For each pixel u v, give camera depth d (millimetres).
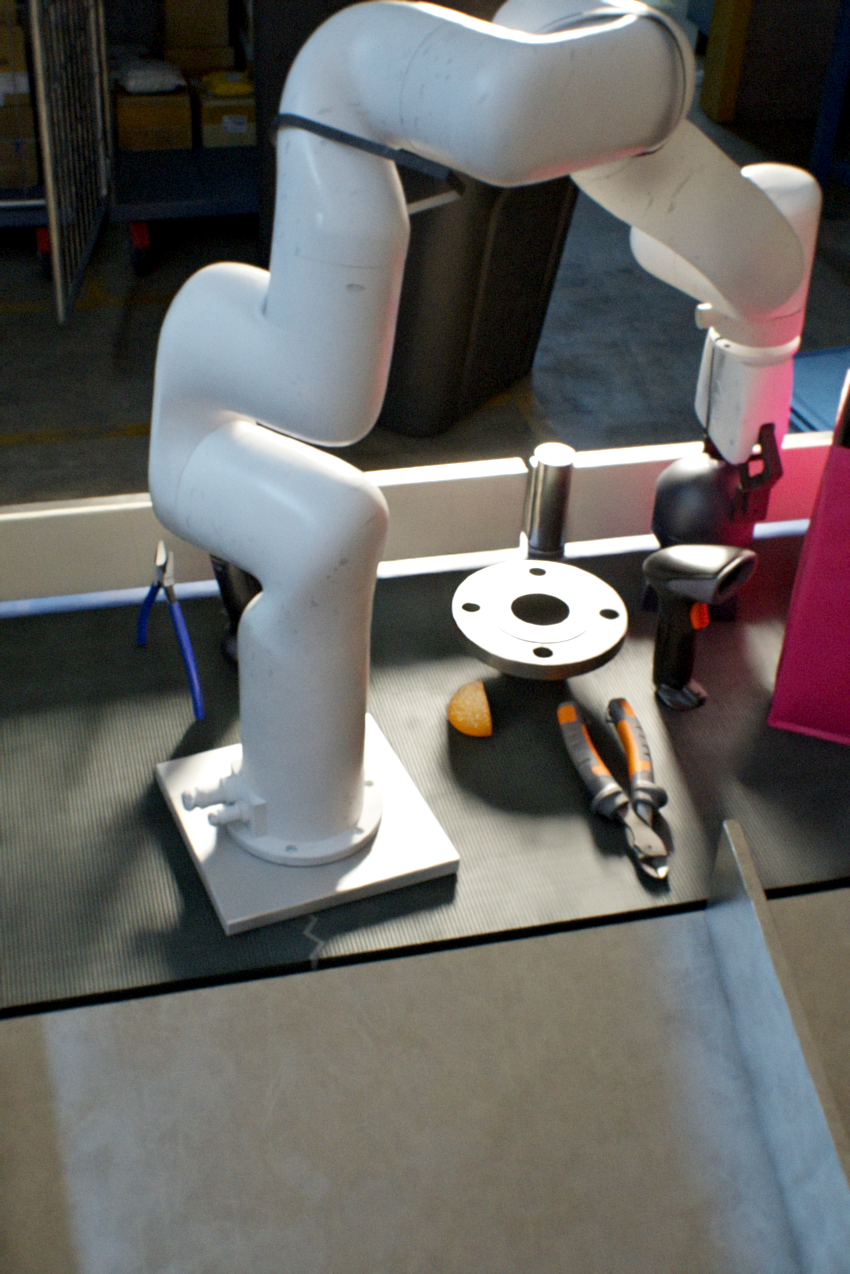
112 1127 1116
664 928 1238
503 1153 1147
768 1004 1147
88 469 3248
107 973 1166
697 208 1171
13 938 1189
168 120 4087
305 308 1022
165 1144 1116
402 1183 1128
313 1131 1134
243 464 1108
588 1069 1182
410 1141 1141
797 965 1241
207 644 1481
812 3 4887
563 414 3512
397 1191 1125
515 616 1467
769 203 1197
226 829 1268
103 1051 1137
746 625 1541
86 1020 1145
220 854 1246
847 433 1533
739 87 4988
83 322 3765
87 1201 1092
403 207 1030
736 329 1365
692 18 5516
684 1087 1186
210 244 4146
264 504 1091
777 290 1241
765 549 1647
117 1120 1118
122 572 1516
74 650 1466
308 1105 1141
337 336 1028
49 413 3421
